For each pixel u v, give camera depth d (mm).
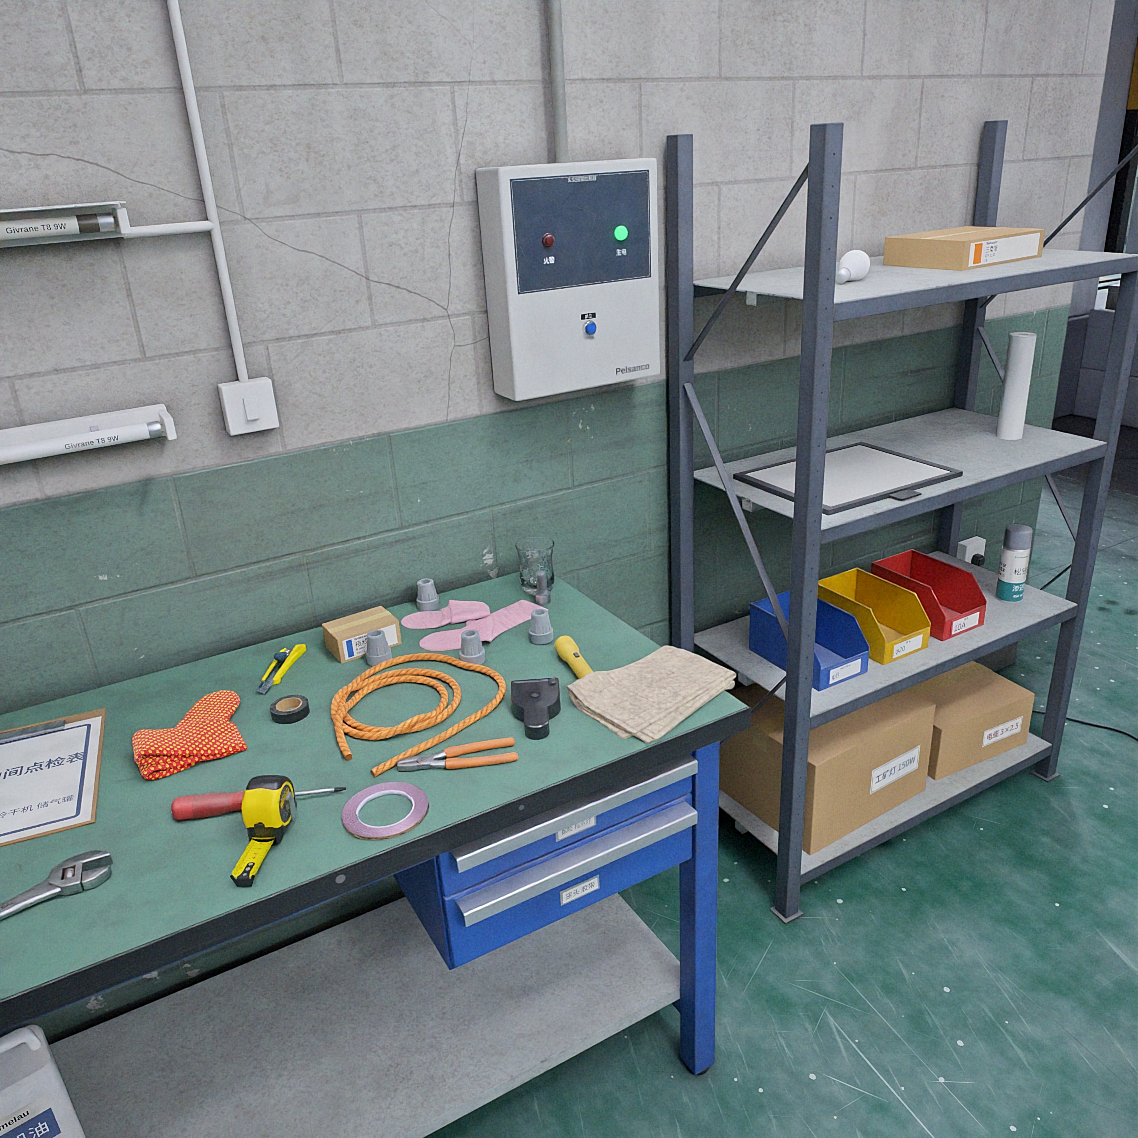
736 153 1996
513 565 2053
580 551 2131
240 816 1311
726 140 1973
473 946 1416
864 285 1825
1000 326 2606
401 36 1589
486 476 1948
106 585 1639
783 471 2126
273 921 1177
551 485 2035
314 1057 1696
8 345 1450
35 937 1118
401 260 1714
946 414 2524
